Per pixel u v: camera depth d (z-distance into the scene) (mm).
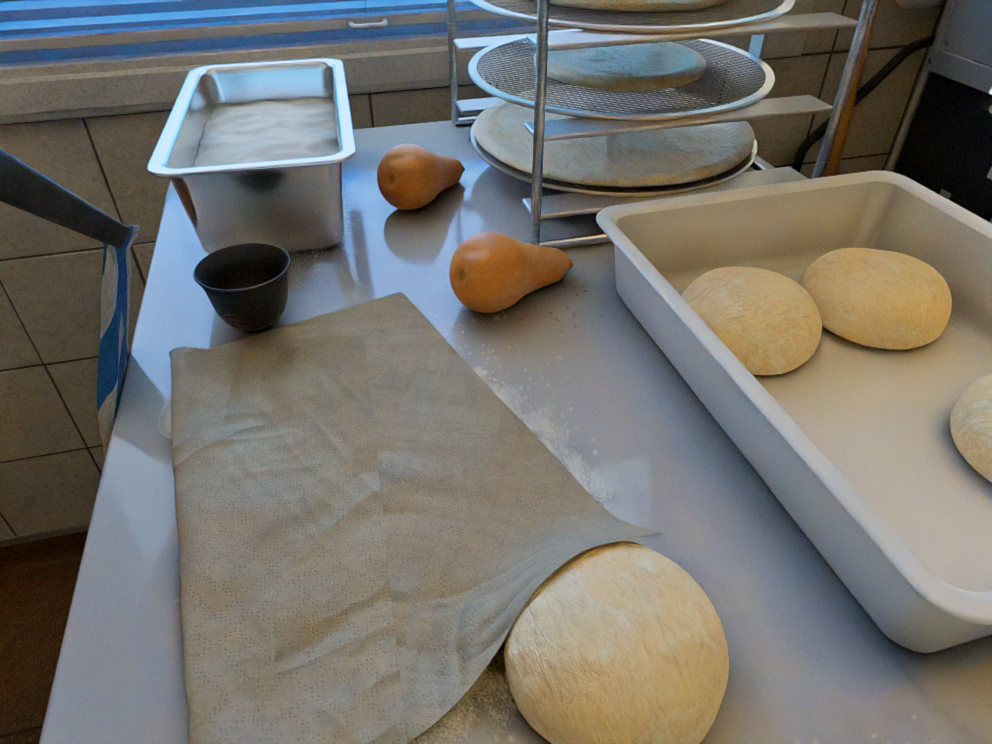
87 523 1419
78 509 1393
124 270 479
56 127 970
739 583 385
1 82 908
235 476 431
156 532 414
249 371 527
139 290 1146
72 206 405
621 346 555
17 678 1254
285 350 548
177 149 649
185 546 387
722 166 710
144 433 480
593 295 613
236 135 751
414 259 664
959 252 570
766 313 503
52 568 1435
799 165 1283
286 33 966
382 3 982
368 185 795
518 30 1044
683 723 298
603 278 636
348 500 429
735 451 464
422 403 500
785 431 371
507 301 562
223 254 567
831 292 551
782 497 414
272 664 342
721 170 708
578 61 744
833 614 370
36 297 1109
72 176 1014
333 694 335
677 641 310
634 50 777
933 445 465
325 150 718
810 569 392
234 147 716
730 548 403
